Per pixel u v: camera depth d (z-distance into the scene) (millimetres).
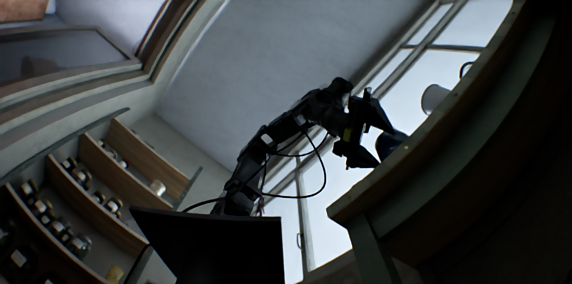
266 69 1823
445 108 227
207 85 1886
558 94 176
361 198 281
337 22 1617
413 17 1529
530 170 248
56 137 649
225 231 264
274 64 1802
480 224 320
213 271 251
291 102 1957
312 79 1857
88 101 857
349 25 1623
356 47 1710
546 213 174
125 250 854
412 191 243
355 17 1586
